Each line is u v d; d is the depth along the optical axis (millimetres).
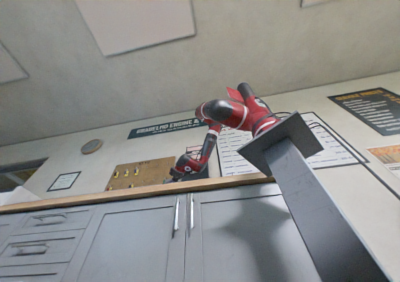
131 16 1761
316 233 364
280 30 1887
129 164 1883
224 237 669
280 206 715
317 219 376
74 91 2365
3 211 1003
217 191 827
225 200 786
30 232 877
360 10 1771
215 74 2216
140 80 2264
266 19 1818
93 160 2122
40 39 1932
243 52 2038
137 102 2488
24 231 890
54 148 2587
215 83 2299
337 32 1904
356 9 1765
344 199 1142
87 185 1792
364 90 2023
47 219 929
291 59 2096
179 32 1860
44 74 2202
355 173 1266
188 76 2232
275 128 534
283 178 488
